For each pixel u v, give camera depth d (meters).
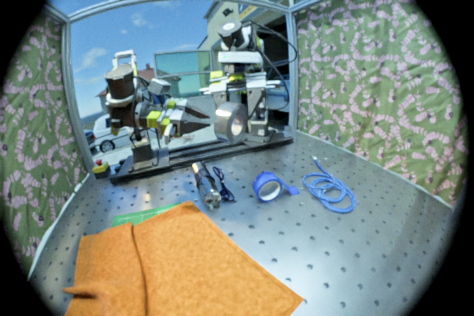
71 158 0.489
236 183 0.509
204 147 0.740
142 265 0.237
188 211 0.392
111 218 0.357
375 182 0.412
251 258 0.261
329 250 0.248
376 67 0.418
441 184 0.224
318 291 0.178
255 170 0.576
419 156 0.316
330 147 0.718
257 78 0.334
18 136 0.183
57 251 0.205
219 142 0.830
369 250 0.214
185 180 0.542
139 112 0.282
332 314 0.132
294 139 0.852
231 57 0.302
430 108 0.242
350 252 0.228
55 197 0.335
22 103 0.190
